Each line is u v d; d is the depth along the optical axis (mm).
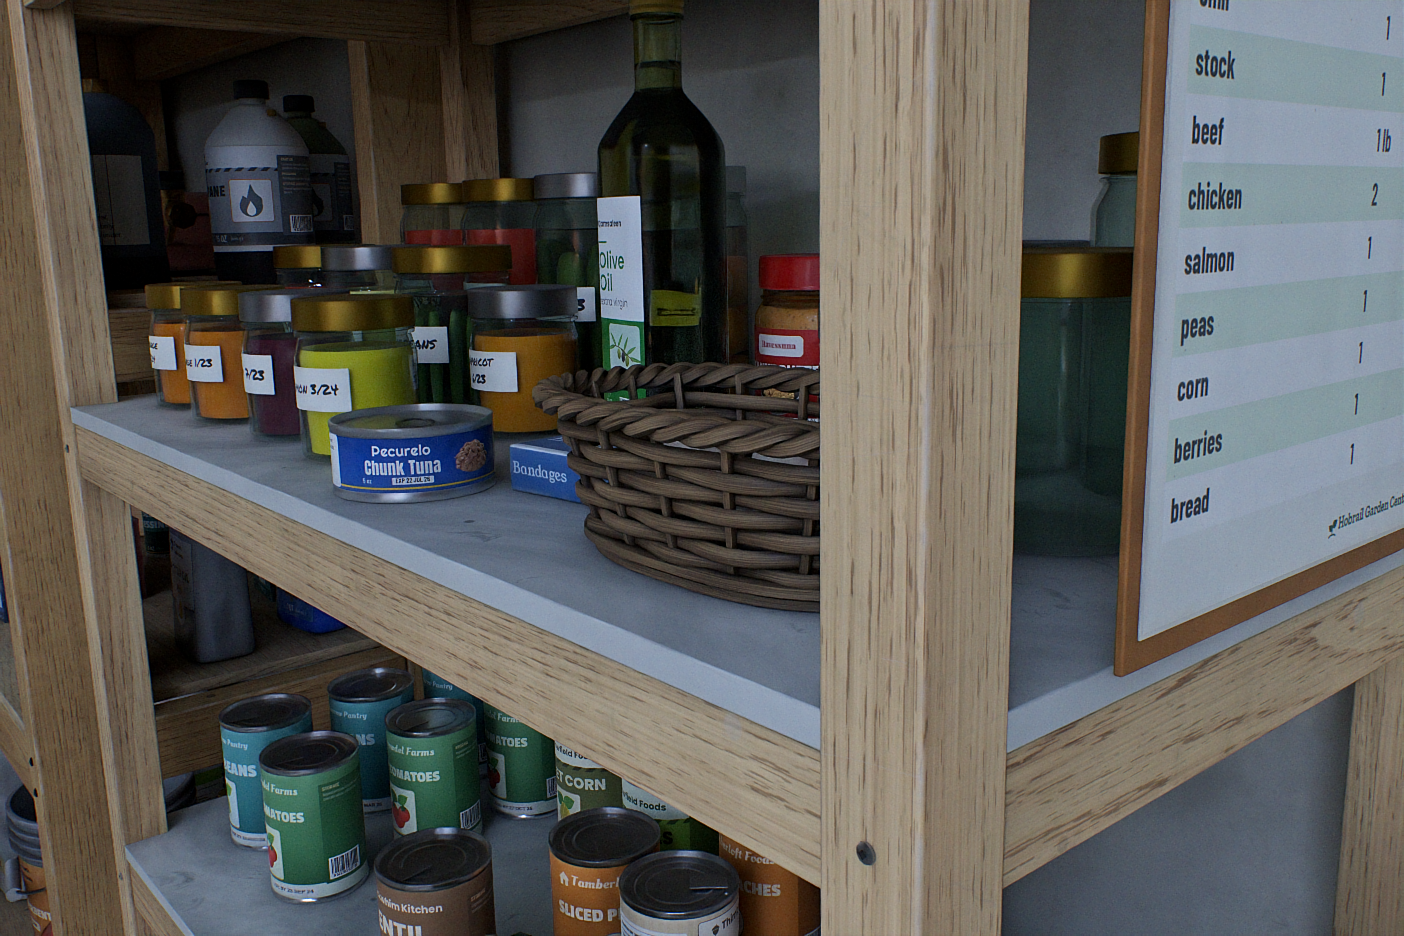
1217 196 354
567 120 1136
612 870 792
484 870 792
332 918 933
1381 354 444
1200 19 335
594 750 447
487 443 641
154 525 1652
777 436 399
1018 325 319
